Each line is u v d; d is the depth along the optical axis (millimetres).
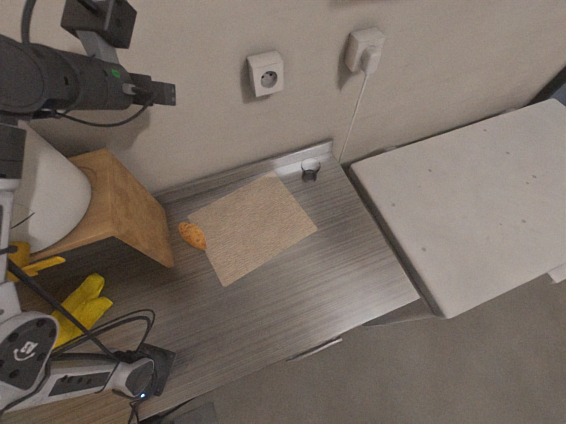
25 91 206
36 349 249
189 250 705
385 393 1243
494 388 1244
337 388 1256
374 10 515
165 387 557
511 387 1244
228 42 467
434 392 1241
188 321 620
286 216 747
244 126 653
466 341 1343
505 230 729
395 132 944
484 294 647
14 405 252
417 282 701
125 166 623
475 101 962
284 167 834
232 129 647
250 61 494
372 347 1338
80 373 337
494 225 737
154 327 614
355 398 1236
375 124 854
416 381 1264
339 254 693
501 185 801
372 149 988
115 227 445
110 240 723
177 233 730
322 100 675
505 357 1305
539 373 1269
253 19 449
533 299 1435
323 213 753
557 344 1327
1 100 194
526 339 1341
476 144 881
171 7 393
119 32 270
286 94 615
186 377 565
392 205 773
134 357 461
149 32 410
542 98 1078
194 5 401
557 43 835
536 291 1455
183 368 574
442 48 671
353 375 1281
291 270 675
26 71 204
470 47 705
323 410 1216
